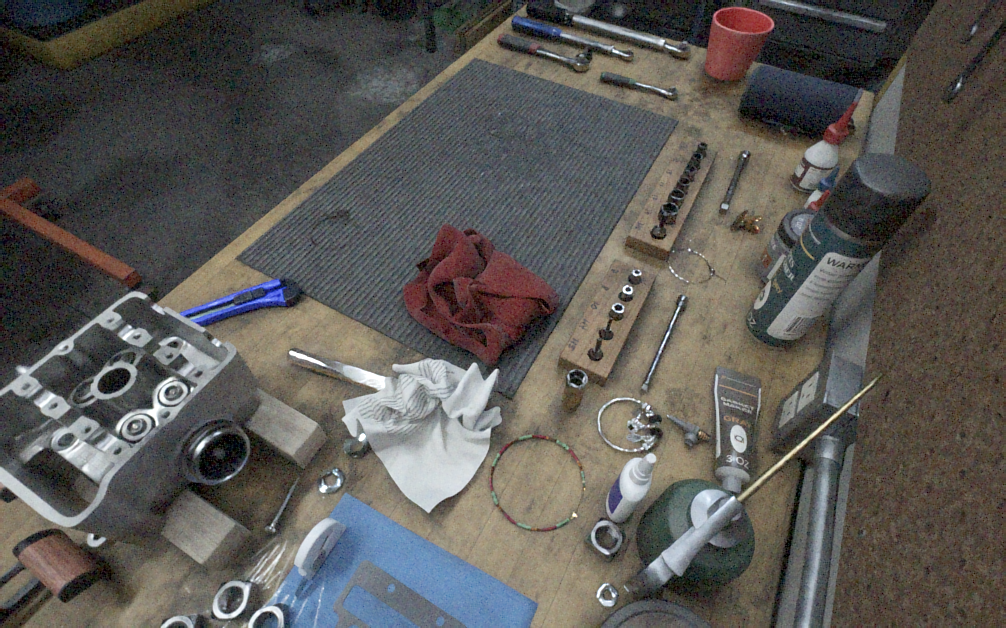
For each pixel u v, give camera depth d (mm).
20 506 474
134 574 443
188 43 2791
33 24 2549
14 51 2674
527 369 573
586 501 490
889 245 519
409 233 696
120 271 1607
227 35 2856
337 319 611
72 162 2160
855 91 791
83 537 460
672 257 686
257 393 508
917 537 286
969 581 239
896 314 435
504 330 566
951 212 420
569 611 434
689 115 893
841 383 447
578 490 496
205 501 446
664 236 686
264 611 414
